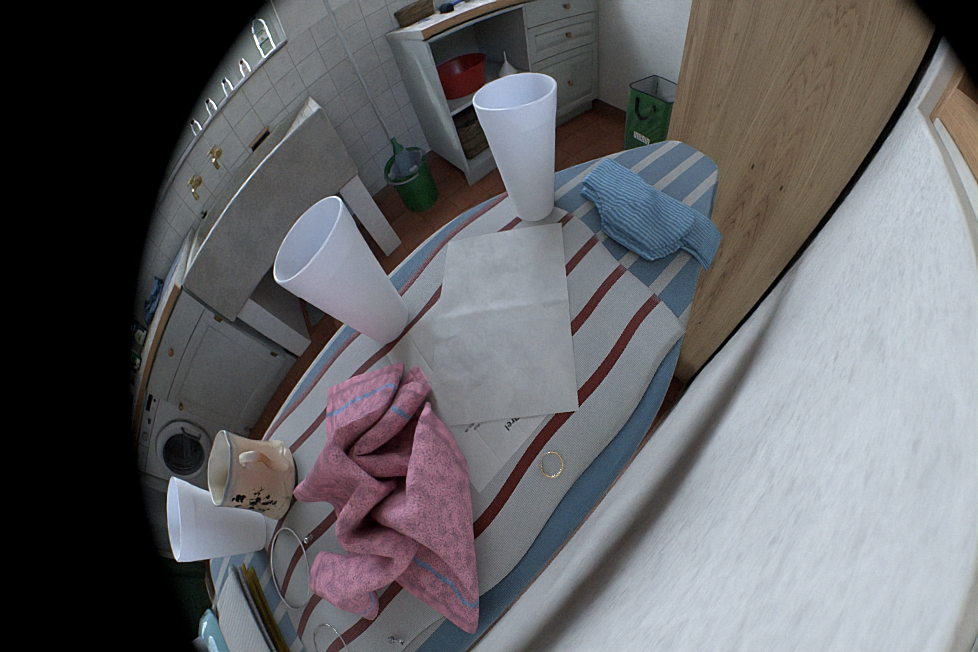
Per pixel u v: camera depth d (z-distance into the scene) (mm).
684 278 297
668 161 364
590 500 231
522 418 249
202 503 115
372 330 240
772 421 164
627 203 309
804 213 380
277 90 589
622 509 461
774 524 96
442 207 1535
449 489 195
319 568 161
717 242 314
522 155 235
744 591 84
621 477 948
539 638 267
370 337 253
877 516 52
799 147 315
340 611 186
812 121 274
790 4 173
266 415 1120
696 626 92
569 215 324
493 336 273
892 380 74
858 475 68
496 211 328
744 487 142
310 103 692
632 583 184
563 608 290
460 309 283
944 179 68
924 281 73
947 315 53
